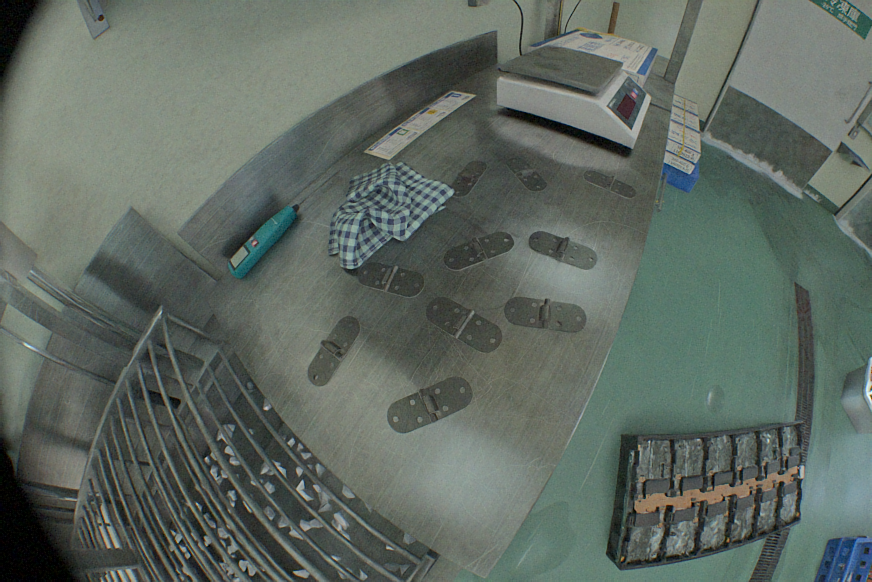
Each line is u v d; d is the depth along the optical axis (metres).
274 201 0.403
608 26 1.938
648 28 1.800
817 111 1.263
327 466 0.217
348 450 0.231
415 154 0.499
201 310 0.315
